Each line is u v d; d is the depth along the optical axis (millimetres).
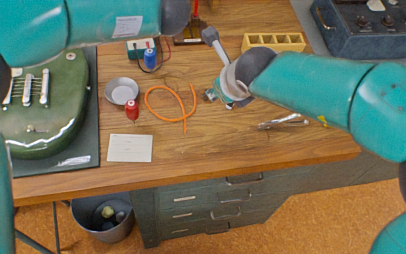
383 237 250
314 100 319
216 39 548
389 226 246
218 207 1162
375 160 1407
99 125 777
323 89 307
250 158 775
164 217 1137
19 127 693
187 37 945
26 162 700
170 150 763
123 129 779
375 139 256
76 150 728
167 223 1211
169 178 732
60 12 264
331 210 1698
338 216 1685
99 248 1476
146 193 892
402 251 230
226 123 821
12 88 734
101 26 311
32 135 687
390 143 244
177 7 413
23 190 676
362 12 1005
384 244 247
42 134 691
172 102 837
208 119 822
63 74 780
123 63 888
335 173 1455
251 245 1558
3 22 231
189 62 917
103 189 712
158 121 802
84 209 1425
